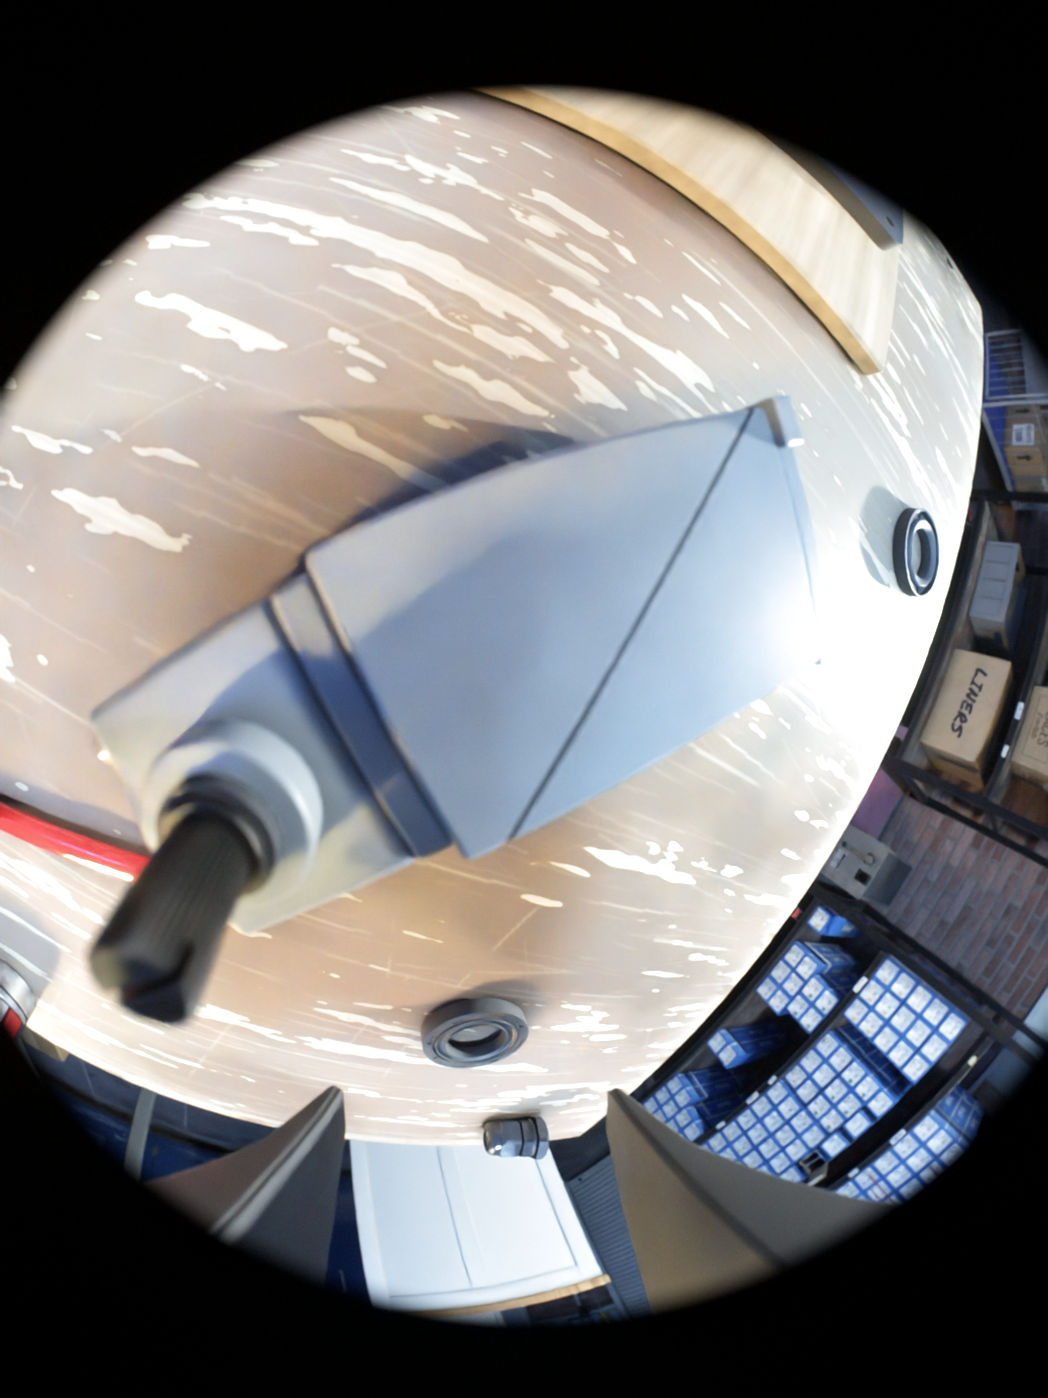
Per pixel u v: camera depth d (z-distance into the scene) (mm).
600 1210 1756
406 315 69
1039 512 1237
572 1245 592
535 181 62
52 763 68
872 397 109
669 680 58
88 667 67
